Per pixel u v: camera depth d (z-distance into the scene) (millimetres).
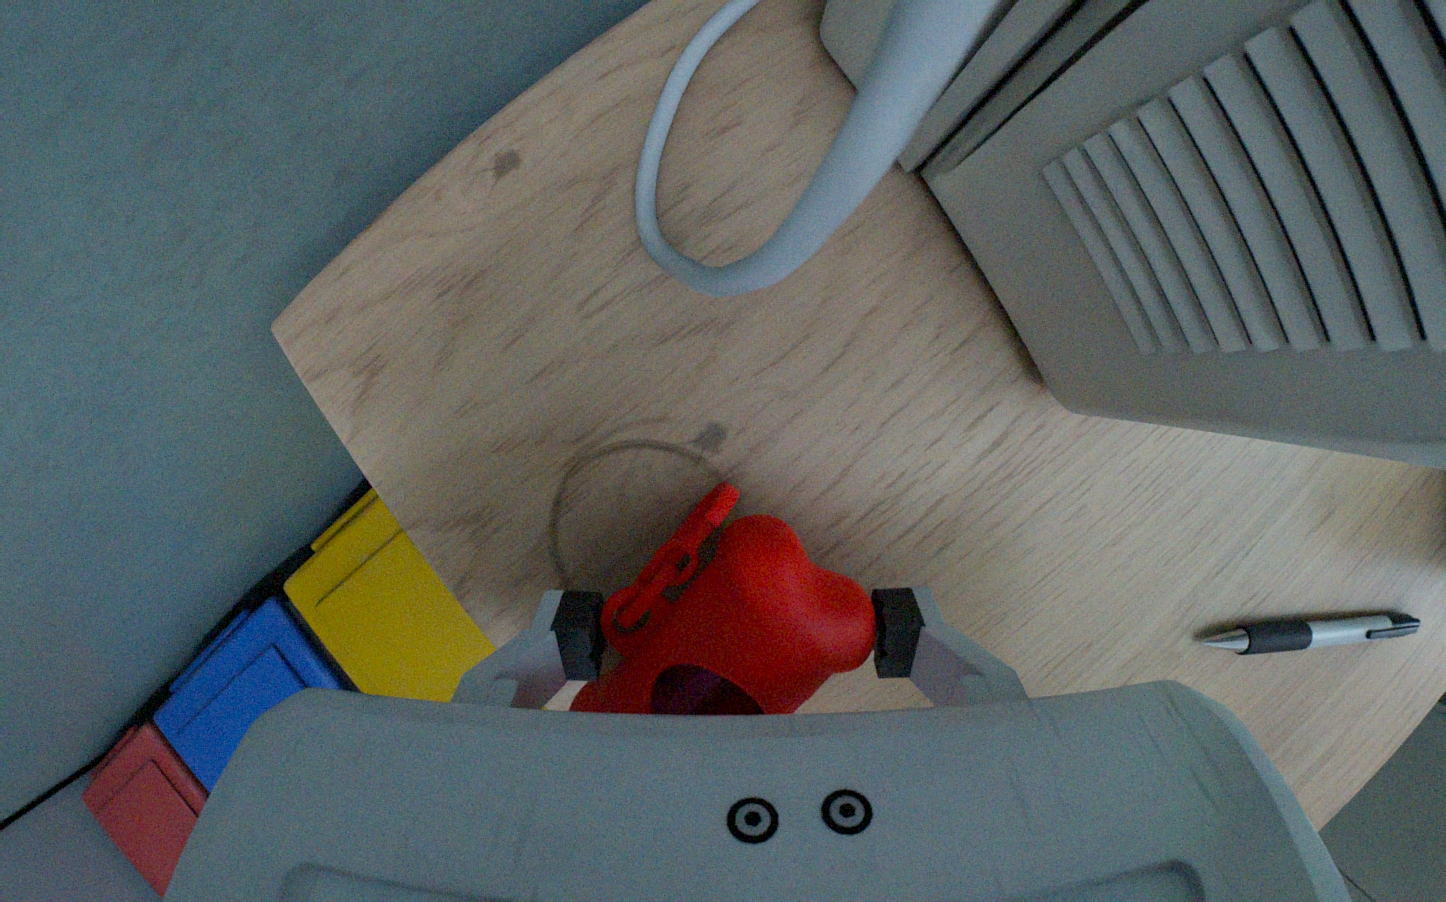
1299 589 169
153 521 228
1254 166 57
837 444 167
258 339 186
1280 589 169
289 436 278
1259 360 74
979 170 120
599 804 89
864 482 168
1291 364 68
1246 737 83
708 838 83
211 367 176
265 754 92
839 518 169
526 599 174
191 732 427
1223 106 56
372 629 405
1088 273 107
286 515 385
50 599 193
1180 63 58
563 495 170
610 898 75
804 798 89
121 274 111
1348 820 715
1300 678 173
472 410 168
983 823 81
